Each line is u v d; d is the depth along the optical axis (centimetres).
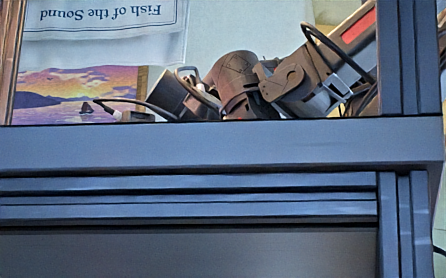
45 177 66.7
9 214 66.0
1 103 201.0
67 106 325.9
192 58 326.2
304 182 64.0
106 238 79.1
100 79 327.8
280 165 63.7
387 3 67.3
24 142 66.9
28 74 333.3
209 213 64.0
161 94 138.2
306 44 115.1
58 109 326.0
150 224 66.4
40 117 326.0
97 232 67.4
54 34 254.8
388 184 63.1
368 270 84.5
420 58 65.2
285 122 64.8
